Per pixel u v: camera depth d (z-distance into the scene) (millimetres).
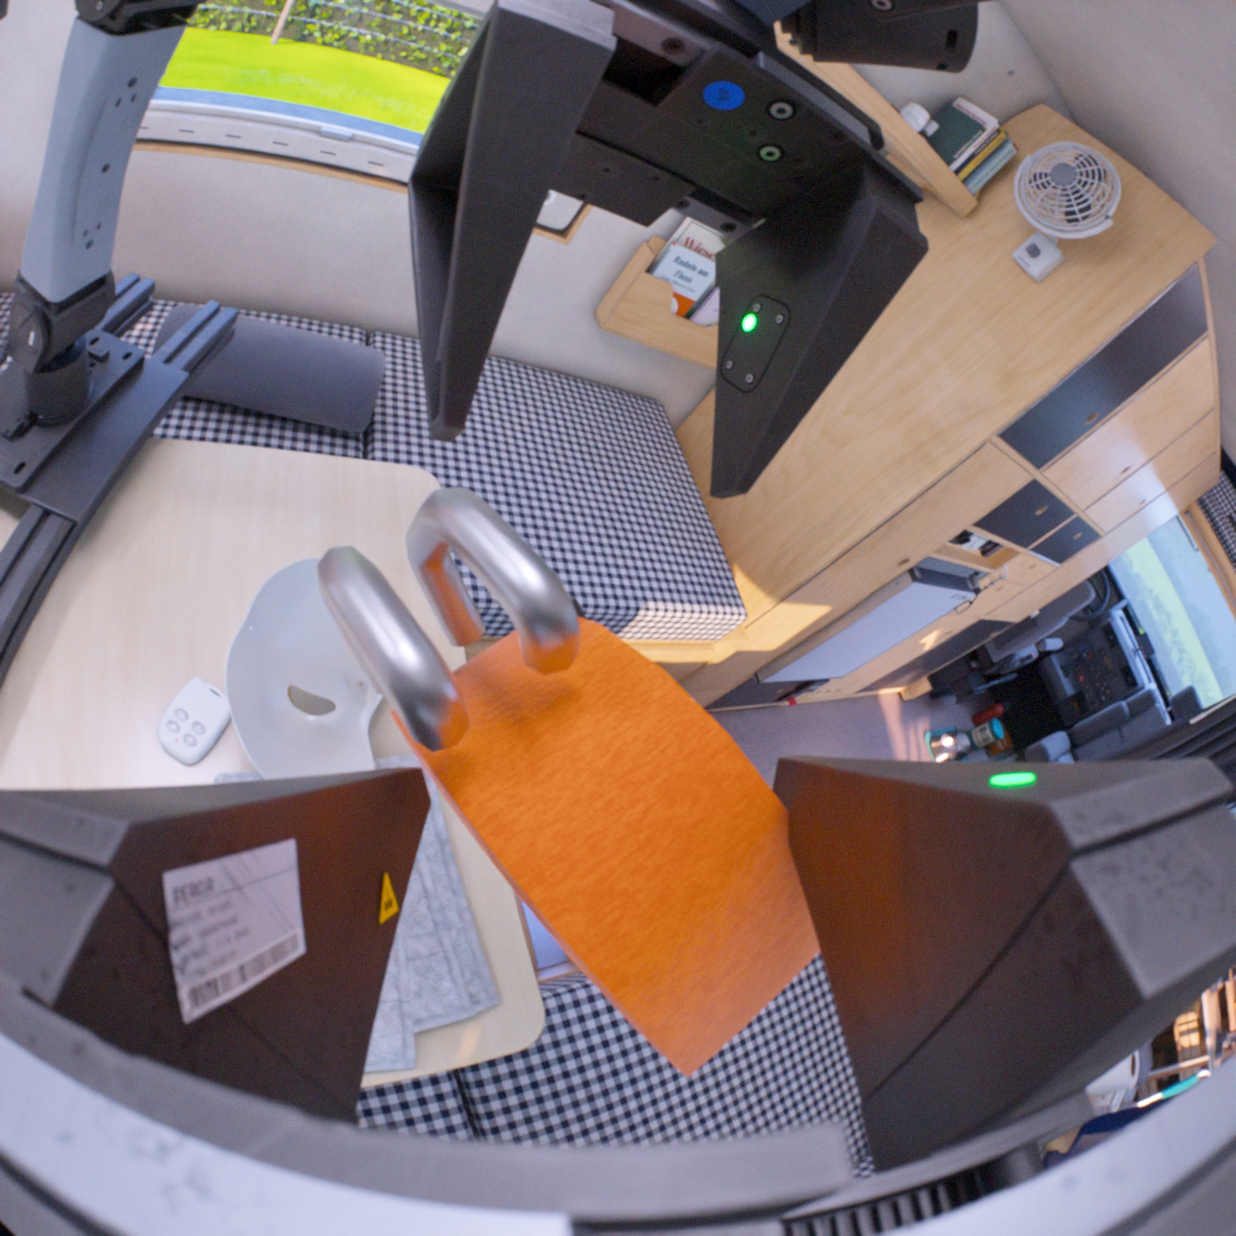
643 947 102
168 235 680
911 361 1000
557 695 128
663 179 148
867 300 142
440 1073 497
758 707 2124
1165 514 1618
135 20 135
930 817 61
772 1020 732
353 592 101
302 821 71
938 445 962
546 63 82
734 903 112
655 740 120
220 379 681
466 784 114
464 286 108
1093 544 1628
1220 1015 2229
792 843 116
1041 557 1551
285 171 686
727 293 176
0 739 254
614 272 1076
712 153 136
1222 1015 2214
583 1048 589
